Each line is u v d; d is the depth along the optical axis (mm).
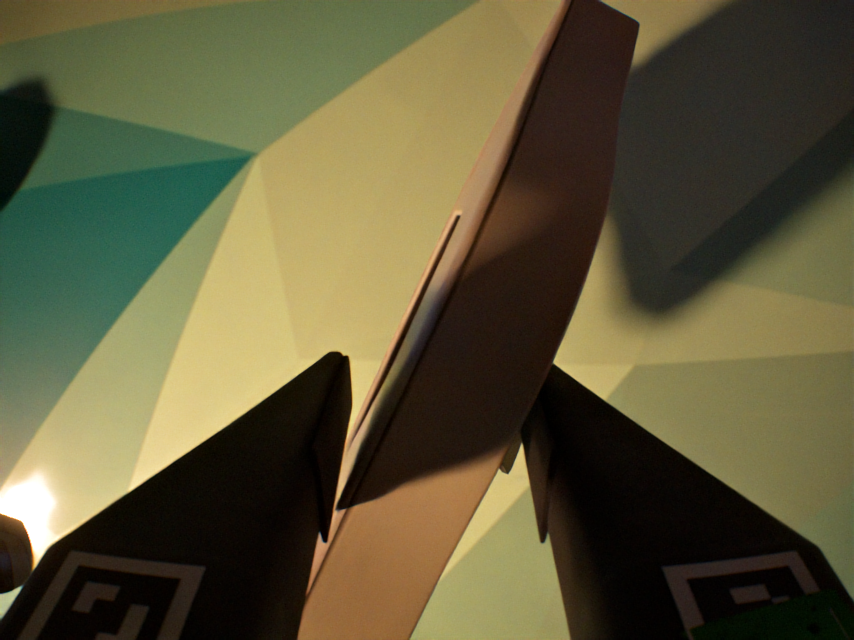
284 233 325
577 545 76
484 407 102
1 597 361
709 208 322
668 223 324
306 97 314
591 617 66
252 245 326
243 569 65
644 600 60
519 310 102
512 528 349
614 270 327
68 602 55
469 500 105
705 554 64
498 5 307
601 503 77
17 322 332
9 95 311
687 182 320
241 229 324
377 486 104
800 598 56
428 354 101
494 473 104
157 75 311
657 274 328
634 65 311
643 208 323
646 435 92
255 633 59
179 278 328
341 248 326
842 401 339
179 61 311
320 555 104
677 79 312
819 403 339
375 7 307
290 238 325
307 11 307
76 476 346
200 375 336
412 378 101
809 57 308
